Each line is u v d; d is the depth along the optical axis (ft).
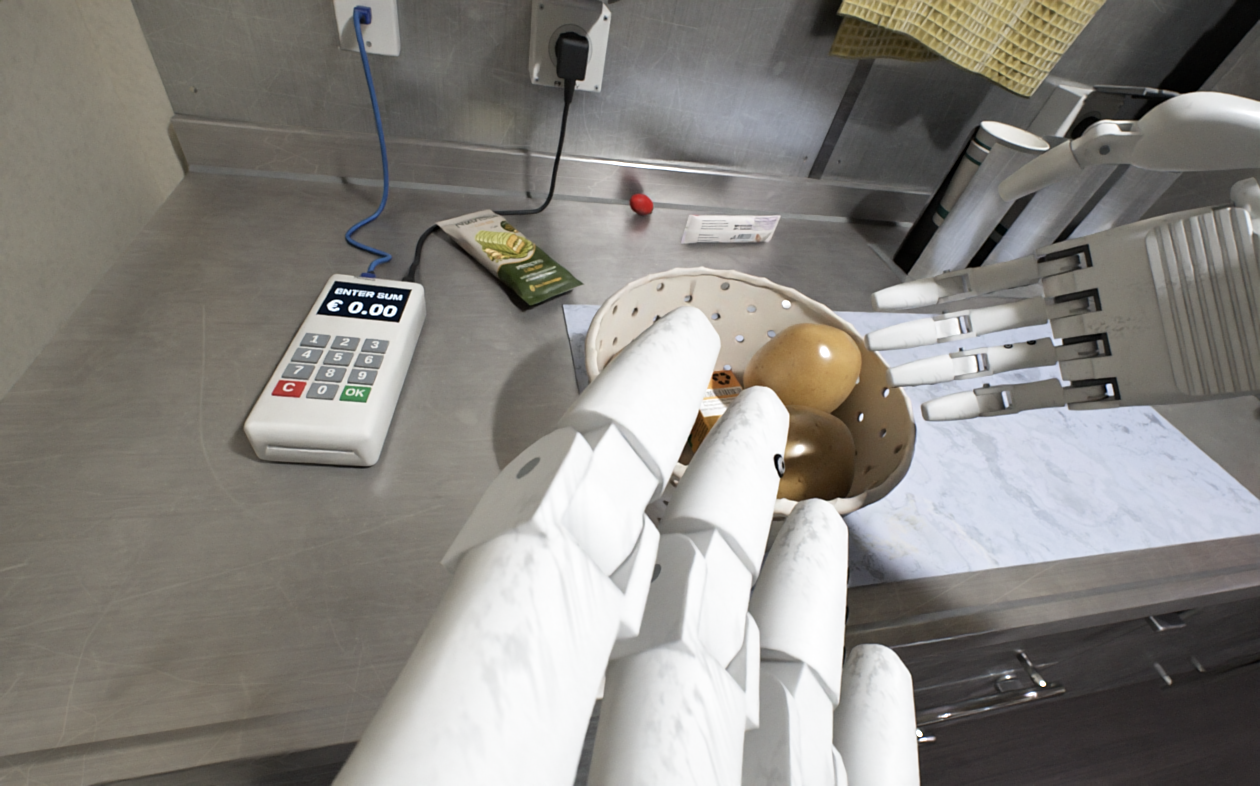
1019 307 0.823
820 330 1.306
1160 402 0.735
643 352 0.213
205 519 1.167
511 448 1.449
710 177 2.600
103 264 1.884
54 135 1.670
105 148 1.899
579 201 2.539
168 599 1.044
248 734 0.905
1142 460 1.891
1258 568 1.606
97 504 1.148
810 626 0.226
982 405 0.851
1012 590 1.414
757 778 0.180
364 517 1.235
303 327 1.430
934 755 3.805
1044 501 1.658
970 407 0.850
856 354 1.311
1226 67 2.452
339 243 1.965
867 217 2.956
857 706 0.247
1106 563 1.538
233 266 1.770
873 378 1.370
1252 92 2.366
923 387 1.965
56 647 0.959
